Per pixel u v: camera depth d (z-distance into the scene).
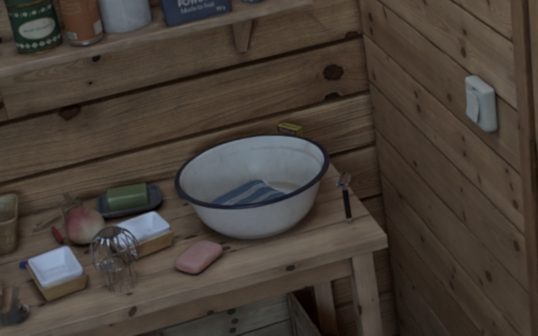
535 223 1.963
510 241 2.105
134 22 2.424
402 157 2.644
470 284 2.390
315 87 2.727
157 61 2.602
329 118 2.769
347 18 2.679
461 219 2.342
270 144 2.584
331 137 2.790
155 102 2.640
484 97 1.993
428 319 2.764
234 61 2.649
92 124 2.622
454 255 2.446
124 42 2.387
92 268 2.404
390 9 2.462
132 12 2.414
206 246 2.356
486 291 2.303
